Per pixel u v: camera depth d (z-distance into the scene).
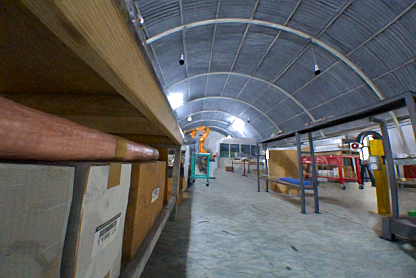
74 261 0.179
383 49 2.721
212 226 0.988
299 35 3.764
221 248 0.726
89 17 0.136
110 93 0.447
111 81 0.226
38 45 0.240
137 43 0.257
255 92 7.194
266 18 3.612
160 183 0.679
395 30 2.306
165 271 0.543
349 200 1.737
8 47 0.237
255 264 0.603
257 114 8.973
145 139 1.240
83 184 0.204
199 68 5.713
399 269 0.424
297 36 3.822
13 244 0.107
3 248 0.097
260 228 0.975
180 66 5.192
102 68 0.191
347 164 3.922
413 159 2.105
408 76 2.544
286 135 1.823
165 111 0.523
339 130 4.817
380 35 2.592
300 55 4.292
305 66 4.511
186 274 0.534
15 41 0.224
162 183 0.729
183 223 1.013
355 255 0.610
